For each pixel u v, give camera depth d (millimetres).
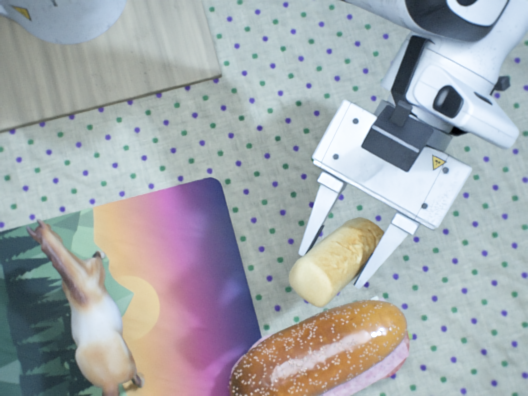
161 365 992
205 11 1068
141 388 988
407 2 672
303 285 769
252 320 1001
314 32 1064
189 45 1046
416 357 997
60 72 1040
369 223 853
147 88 1037
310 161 1036
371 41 1062
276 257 1016
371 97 1050
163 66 1042
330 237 817
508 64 1057
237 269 1011
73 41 1041
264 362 930
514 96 1050
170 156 1037
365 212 1025
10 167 1035
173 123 1044
